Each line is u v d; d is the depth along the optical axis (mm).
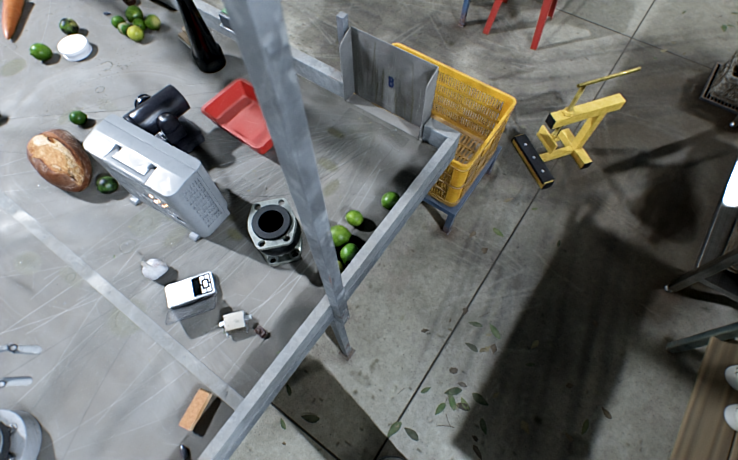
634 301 1761
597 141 2152
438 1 2691
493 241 1900
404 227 1941
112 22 1510
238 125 1316
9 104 1379
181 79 1419
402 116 1317
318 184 502
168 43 1503
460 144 1888
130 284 1081
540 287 1796
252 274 1088
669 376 1622
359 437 1542
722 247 1652
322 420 1570
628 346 1677
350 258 1060
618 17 2591
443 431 1547
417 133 1294
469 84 1699
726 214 1720
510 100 1633
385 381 1631
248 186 1214
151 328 1026
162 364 987
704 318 1723
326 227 601
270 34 300
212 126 1321
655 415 1560
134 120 1118
